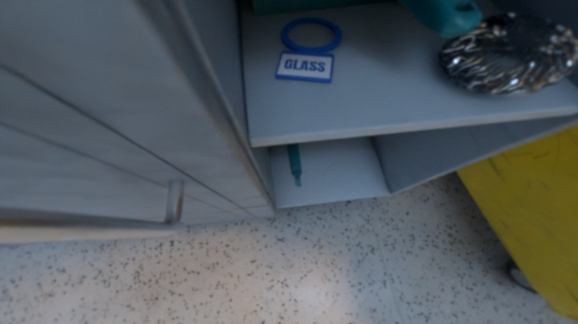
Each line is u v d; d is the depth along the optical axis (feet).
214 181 0.530
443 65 0.560
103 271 1.680
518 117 0.536
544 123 0.615
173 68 0.187
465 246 1.710
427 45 0.625
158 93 0.213
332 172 1.610
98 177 0.417
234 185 0.588
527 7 0.624
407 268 1.649
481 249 1.700
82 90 0.199
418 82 0.564
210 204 0.823
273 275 1.644
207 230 1.797
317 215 1.836
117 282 1.645
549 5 0.580
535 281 1.317
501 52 0.455
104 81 0.191
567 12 0.550
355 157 1.660
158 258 1.710
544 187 1.131
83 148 0.302
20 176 0.372
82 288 1.635
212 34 0.287
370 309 1.541
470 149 0.847
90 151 0.313
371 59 0.604
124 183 0.470
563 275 1.166
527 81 0.474
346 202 1.880
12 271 1.699
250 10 0.715
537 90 0.479
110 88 0.200
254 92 0.558
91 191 0.499
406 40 0.636
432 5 0.414
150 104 0.228
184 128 0.281
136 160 0.361
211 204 0.824
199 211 0.957
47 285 1.651
